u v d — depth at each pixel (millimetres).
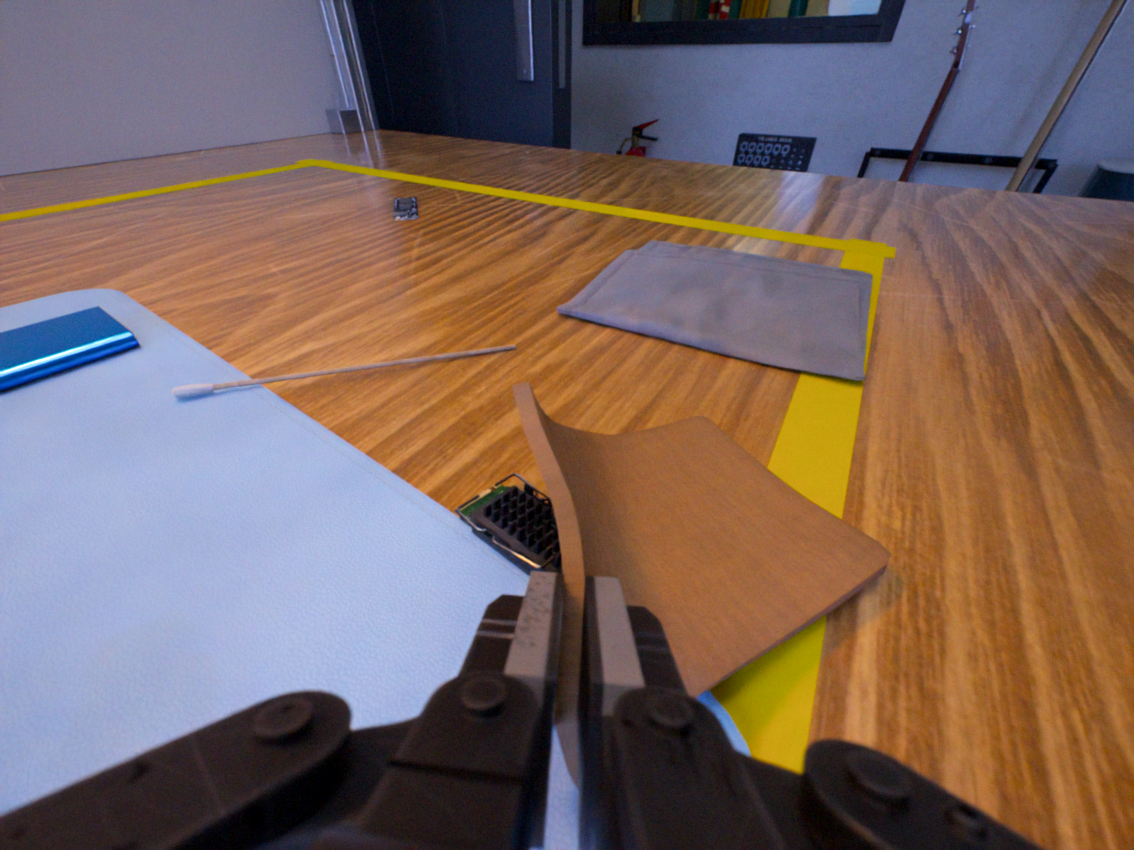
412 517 148
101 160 606
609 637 68
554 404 201
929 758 101
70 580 131
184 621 122
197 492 157
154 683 110
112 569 134
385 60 1110
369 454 176
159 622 122
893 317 265
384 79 1140
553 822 90
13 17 517
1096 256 339
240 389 204
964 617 126
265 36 713
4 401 197
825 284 292
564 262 335
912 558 140
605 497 135
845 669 115
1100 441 182
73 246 359
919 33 1516
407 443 181
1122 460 174
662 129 2046
